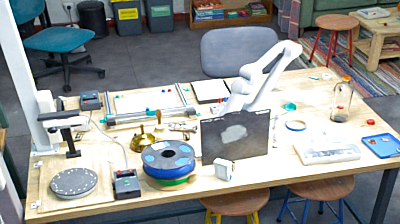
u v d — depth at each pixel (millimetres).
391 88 3898
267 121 1956
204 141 1936
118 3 4673
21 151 3315
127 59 4477
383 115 3581
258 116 1927
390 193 2236
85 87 4047
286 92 2528
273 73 2108
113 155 2108
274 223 2693
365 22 4046
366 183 2956
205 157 1992
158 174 1865
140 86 4039
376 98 3785
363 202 2819
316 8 4555
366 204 2805
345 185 2310
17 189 2649
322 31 4903
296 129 2218
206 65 2870
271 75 2112
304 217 2387
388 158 2047
